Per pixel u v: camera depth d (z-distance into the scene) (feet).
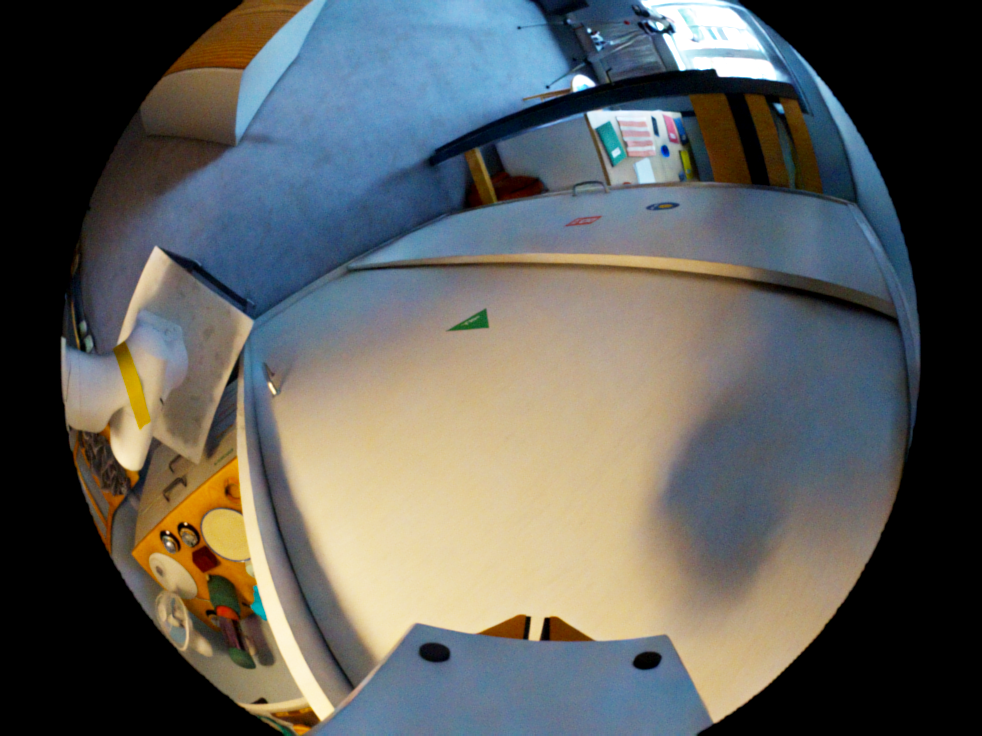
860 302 0.714
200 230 3.773
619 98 2.904
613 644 0.179
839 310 0.812
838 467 0.439
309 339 2.683
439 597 0.625
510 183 5.921
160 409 1.402
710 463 0.674
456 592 0.628
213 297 2.154
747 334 0.974
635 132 5.638
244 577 2.336
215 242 4.006
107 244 2.336
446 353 1.592
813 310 0.897
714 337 1.036
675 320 1.204
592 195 3.496
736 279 1.286
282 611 0.504
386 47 4.670
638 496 0.692
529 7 6.157
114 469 1.978
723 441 0.704
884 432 0.361
